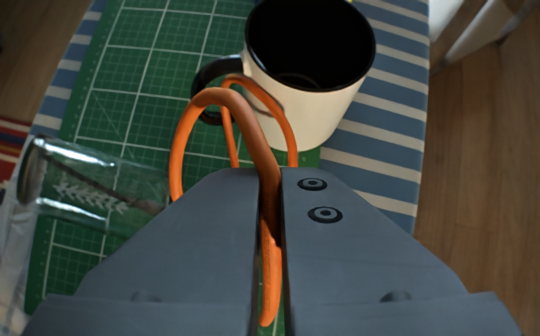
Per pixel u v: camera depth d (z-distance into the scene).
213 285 0.073
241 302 0.069
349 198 0.107
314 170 0.125
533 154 1.404
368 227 0.093
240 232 0.091
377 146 0.369
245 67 0.258
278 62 0.356
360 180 0.358
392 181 0.361
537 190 1.359
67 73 0.367
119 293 0.070
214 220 0.097
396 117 0.380
